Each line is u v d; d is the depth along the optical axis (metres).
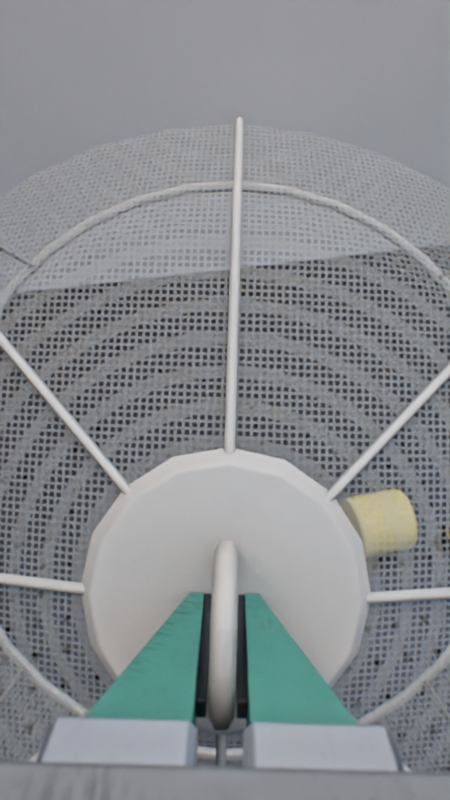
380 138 0.648
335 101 0.605
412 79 0.601
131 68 0.547
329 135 0.635
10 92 0.546
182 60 0.549
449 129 0.653
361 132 0.638
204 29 0.531
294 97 0.595
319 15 0.538
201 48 0.543
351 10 0.539
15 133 0.576
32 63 0.529
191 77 0.562
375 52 0.573
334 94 0.599
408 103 0.621
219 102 0.586
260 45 0.550
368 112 0.621
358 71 0.585
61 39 0.518
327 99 0.602
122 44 0.529
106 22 0.513
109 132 0.591
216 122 0.602
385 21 0.551
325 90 0.594
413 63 0.588
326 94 0.598
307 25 0.543
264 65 0.565
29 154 0.596
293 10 0.531
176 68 0.553
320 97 0.599
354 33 0.555
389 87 0.603
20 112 0.561
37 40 0.515
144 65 0.547
